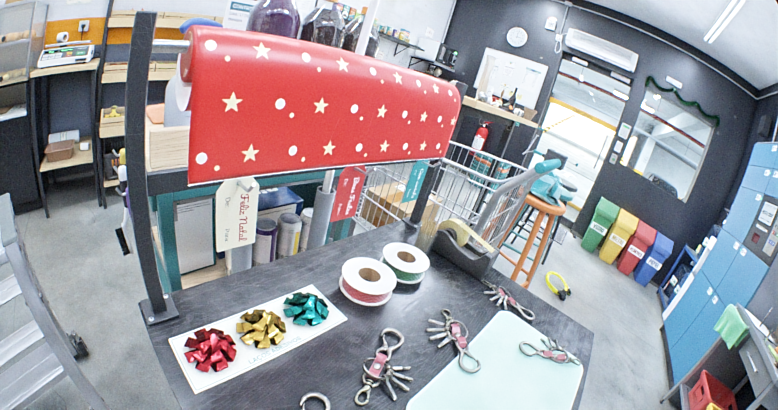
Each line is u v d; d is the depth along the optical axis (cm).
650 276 250.9
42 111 106.2
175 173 25.1
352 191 43.7
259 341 31.5
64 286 83.1
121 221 136.3
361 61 33.9
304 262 47.6
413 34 350.9
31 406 34.5
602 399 114.5
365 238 59.3
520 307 50.6
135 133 19.7
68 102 122.0
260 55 23.7
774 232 68.1
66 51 88.2
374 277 47.7
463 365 35.5
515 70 344.9
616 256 279.6
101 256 109.0
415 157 50.1
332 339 35.8
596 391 119.7
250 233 33.1
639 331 177.9
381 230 63.7
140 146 20.6
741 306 77.3
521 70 339.8
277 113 27.5
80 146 124.1
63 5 83.2
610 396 116.4
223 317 33.0
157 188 24.1
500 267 216.4
